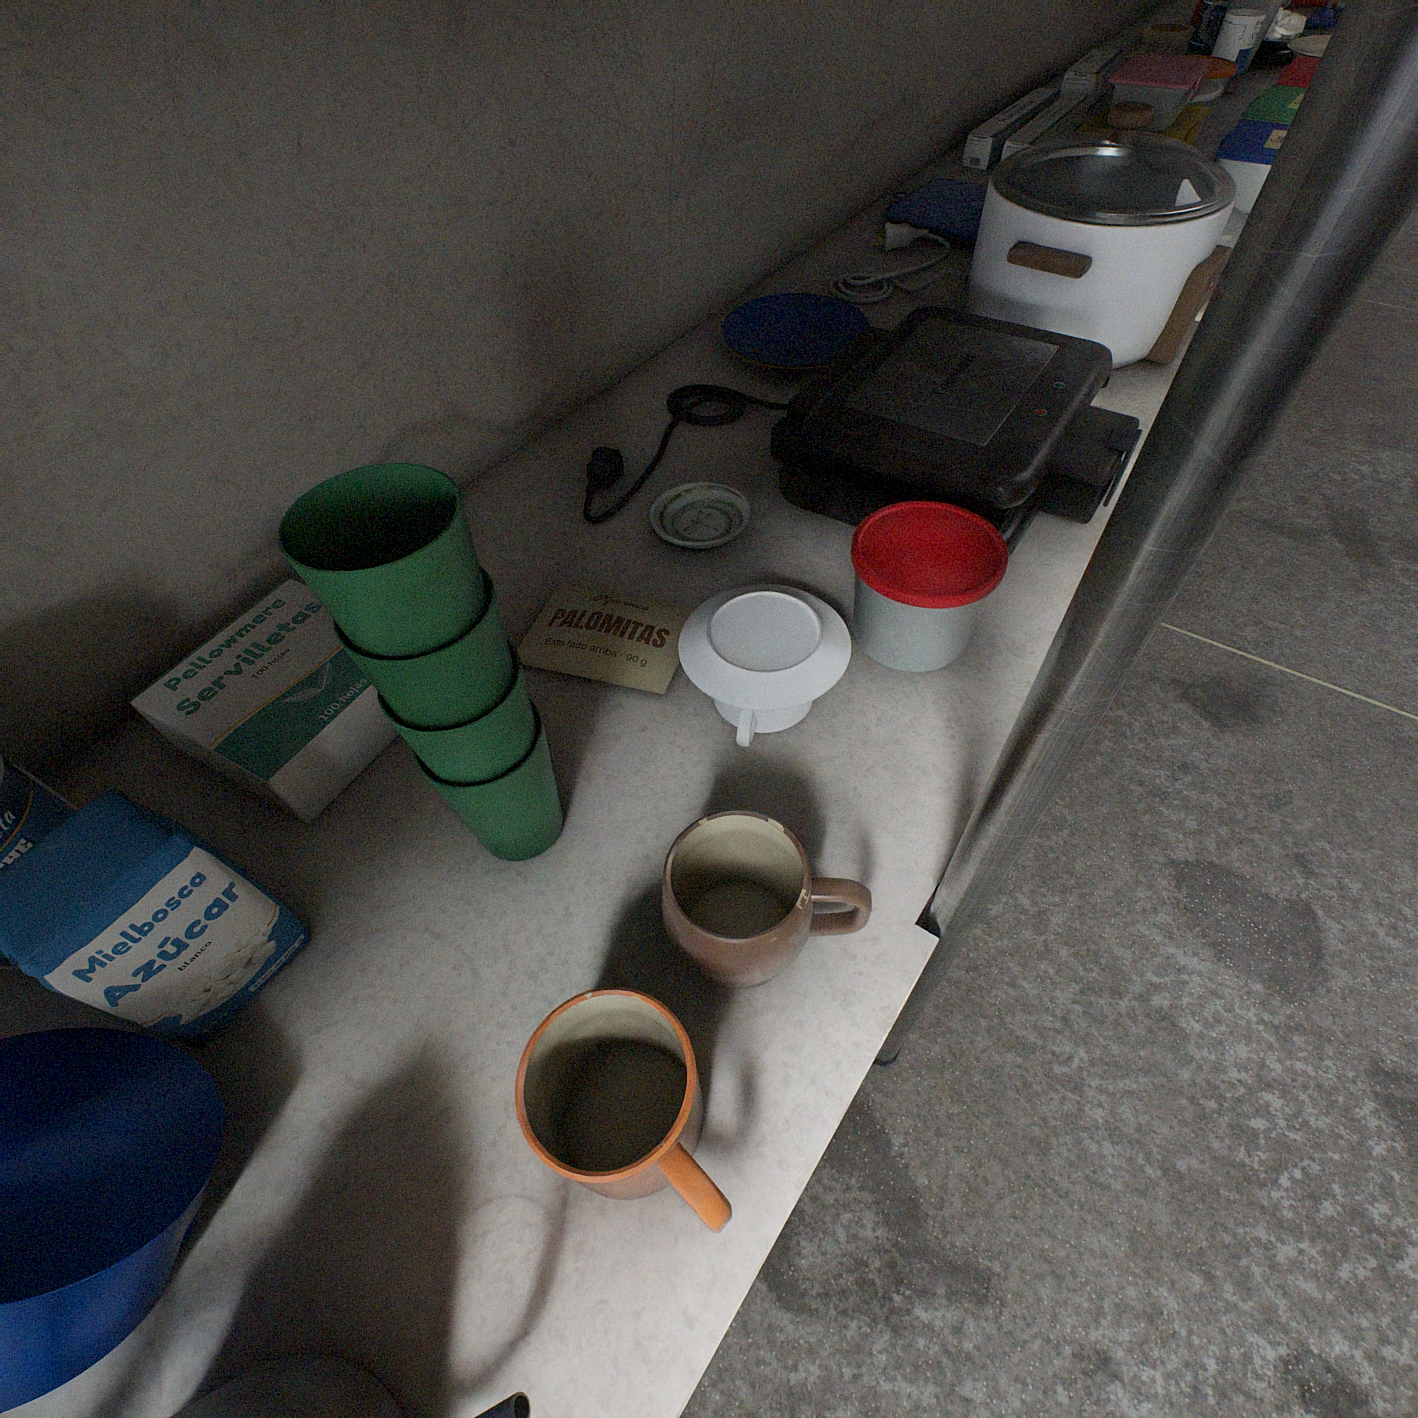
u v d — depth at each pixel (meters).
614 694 0.603
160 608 0.595
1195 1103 0.693
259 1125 0.421
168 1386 0.354
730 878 0.489
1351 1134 0.672
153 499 0.556
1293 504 1.210
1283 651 1.022
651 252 0.861
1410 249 1.756
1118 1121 0.687
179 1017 0.418
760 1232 0.380
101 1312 0.327
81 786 0.570
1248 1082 0.702
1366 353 1.483
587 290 0.808
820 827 0.521
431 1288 0.372
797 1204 0.659
